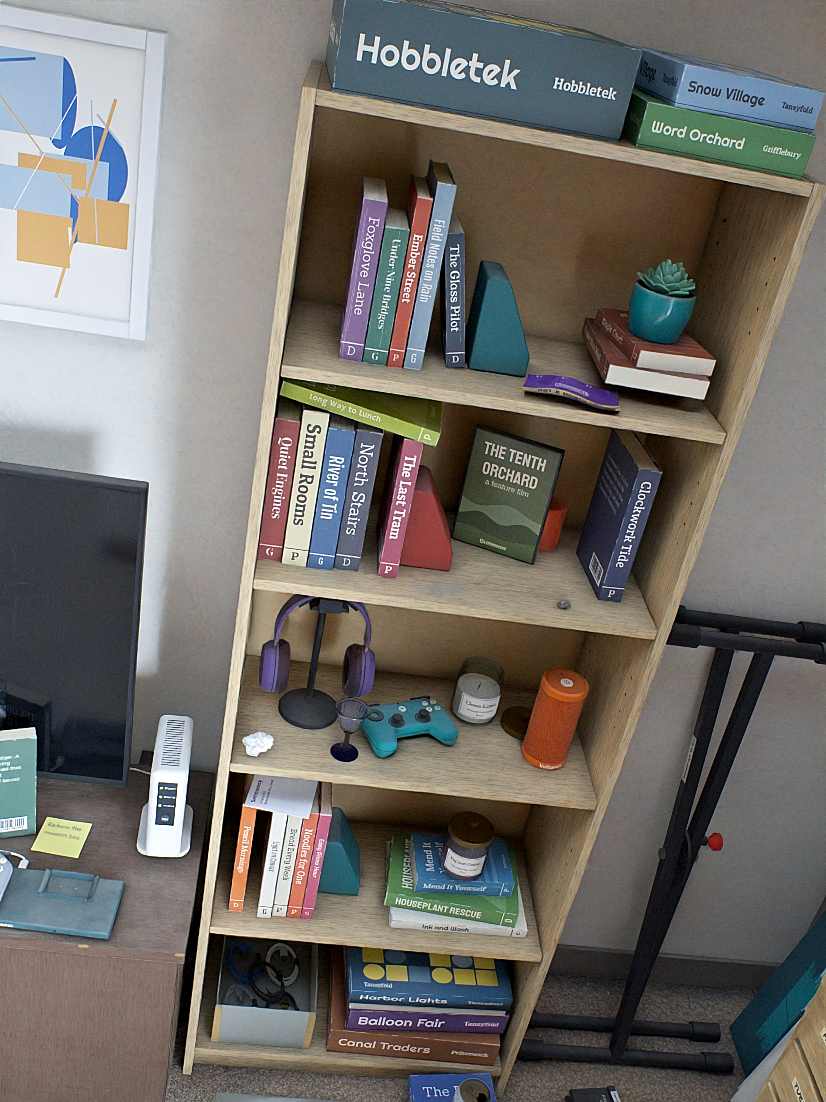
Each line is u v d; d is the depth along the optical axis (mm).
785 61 1461
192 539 1790
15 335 1606
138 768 1929
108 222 1508
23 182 1476
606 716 1715
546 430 1692
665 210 1531
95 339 1615
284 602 1830
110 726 1709
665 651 1944
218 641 1893
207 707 1963
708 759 2075
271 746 1680
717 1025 2257
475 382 1389
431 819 2089
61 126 1442
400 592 1508
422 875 1876
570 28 1345
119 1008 1667
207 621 1871
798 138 1217
